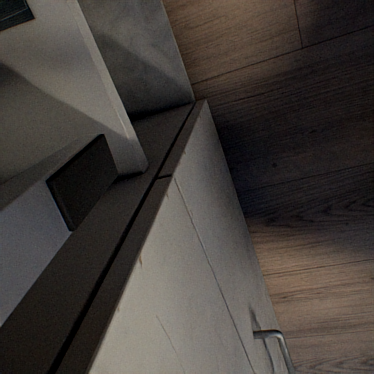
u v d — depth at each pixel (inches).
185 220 10.52
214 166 17.24
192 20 20.91
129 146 10.72
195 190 12.52
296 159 24.64
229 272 14.87
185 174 11.72
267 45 21.05
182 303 8.67
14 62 9.83
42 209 2.80
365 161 24.01
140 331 6.32
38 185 2.79
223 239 15.26
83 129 10.63
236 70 22.06
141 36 18.11
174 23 21.13
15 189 2.73
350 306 31.27
